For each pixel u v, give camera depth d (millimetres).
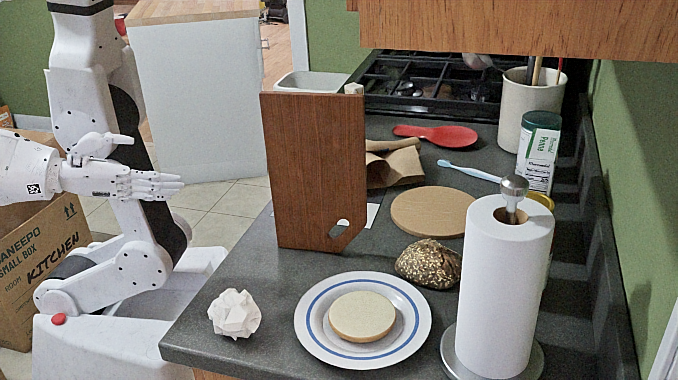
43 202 2021
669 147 607
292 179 919
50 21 3350
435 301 862
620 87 925
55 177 812
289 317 846
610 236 822
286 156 898
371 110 1520
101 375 1563
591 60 1320
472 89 1597
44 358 1664
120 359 1511
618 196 836
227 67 2788
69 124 1322
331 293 868
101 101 1281
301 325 806
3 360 2007
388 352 756
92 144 794
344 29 2807
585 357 752
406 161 1185
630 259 716
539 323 811
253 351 789
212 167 3059
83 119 1309
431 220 1039
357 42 2820
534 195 809
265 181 3075
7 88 3749
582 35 433
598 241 837
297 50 2926
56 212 2092
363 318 804
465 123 1437
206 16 2648
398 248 985
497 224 626
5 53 3594
